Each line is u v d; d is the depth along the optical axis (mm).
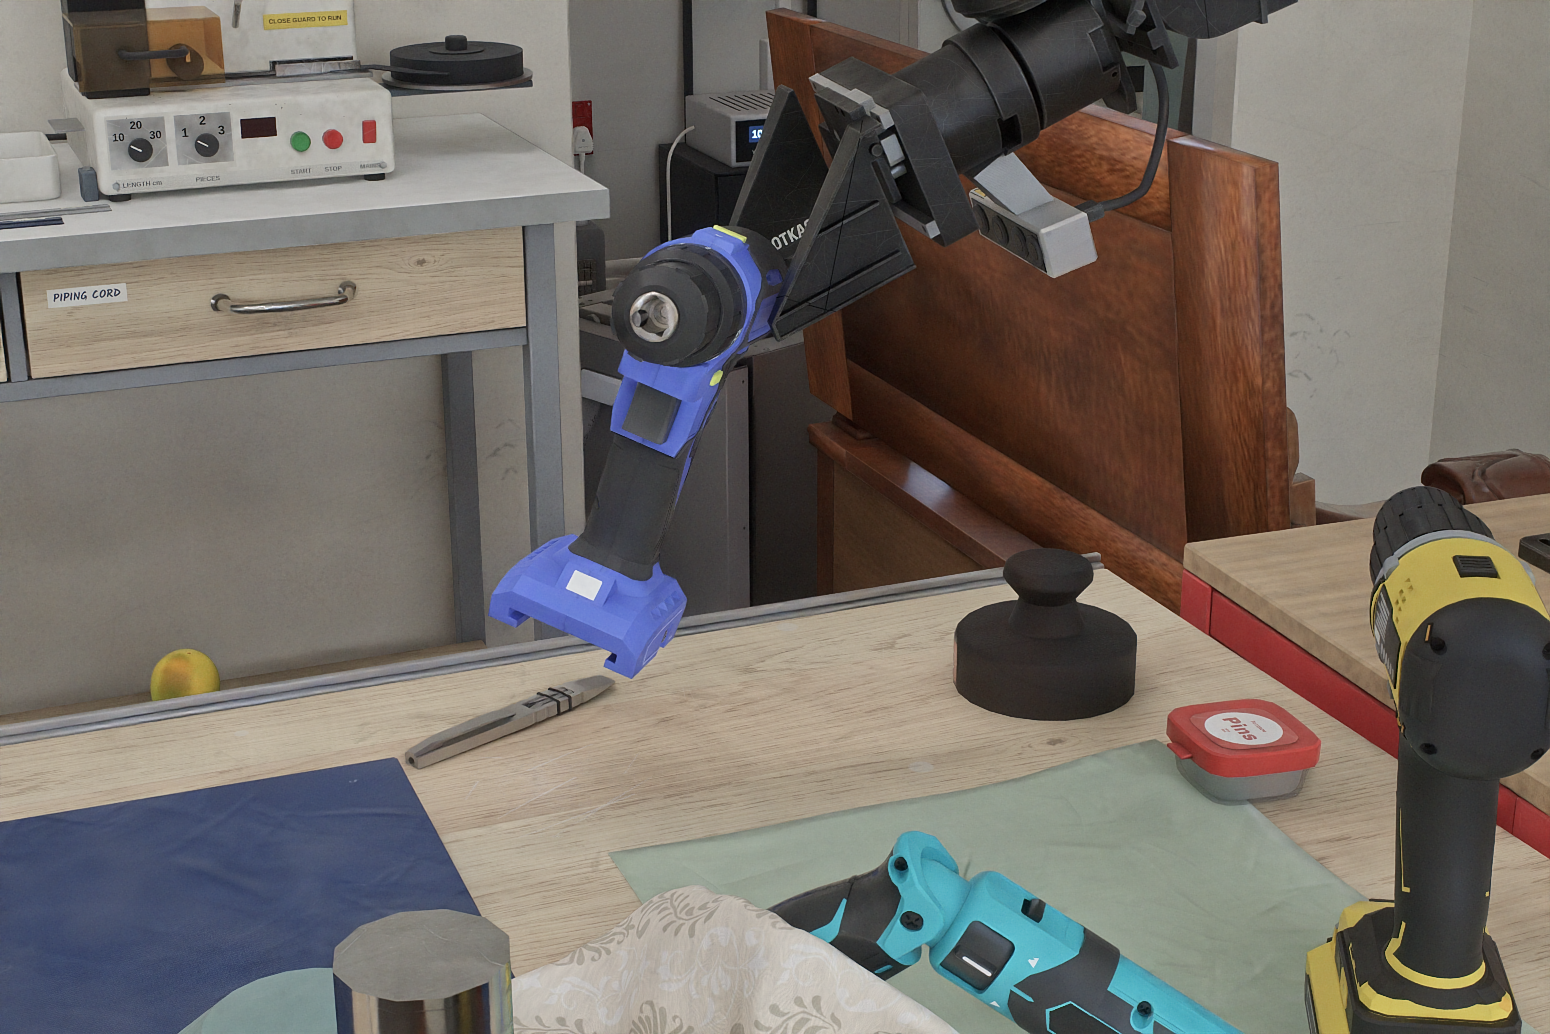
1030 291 2385
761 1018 837
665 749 1182
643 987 889
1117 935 1005
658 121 5252
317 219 2280
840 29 2699
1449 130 3378
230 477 2837
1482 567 814
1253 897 1036
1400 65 3309
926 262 2608
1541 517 1422
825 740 1192
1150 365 2191
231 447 2825
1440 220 3423
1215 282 2046
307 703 1236
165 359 2314
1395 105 3328
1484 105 3330
